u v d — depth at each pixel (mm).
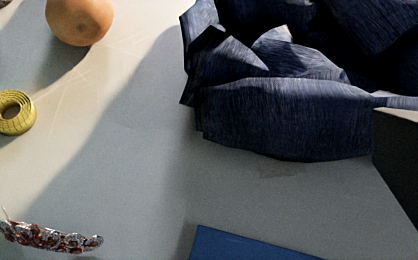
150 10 486
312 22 420
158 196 393
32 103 415
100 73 447
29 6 480
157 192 394
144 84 444
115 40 466
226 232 372
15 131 404
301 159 400
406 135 62
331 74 348
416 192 62
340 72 373
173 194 394
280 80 322
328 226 388
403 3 369
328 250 379
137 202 390
